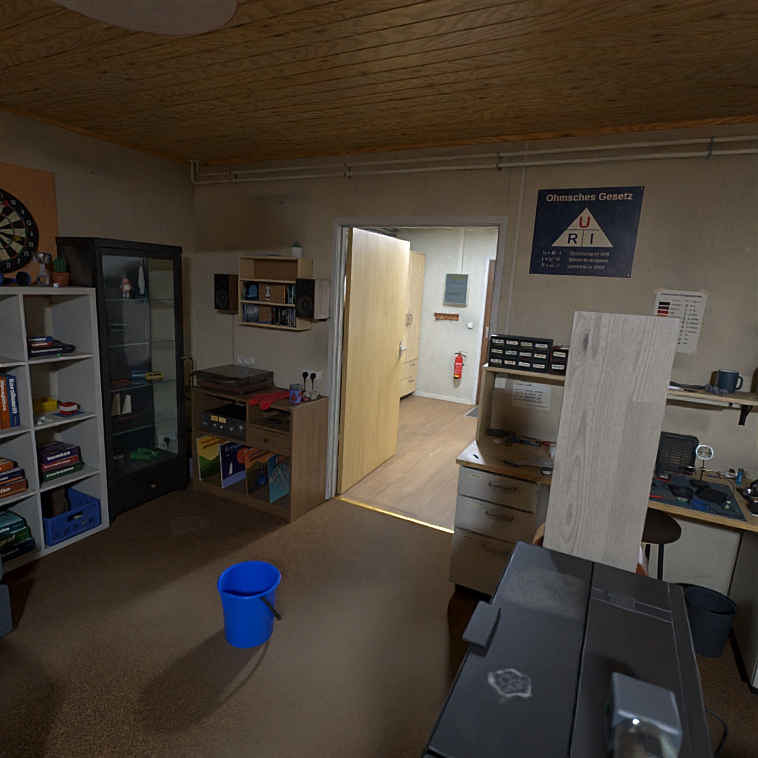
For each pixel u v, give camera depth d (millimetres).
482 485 2336
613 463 951
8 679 1865
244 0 1443
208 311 3809
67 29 1682
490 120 2365
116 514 3150
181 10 885
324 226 3207
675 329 869
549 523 1028
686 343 2362
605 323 920
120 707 1772
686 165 2257
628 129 2323
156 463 3264
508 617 786
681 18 1412
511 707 617
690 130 2231
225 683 1901
